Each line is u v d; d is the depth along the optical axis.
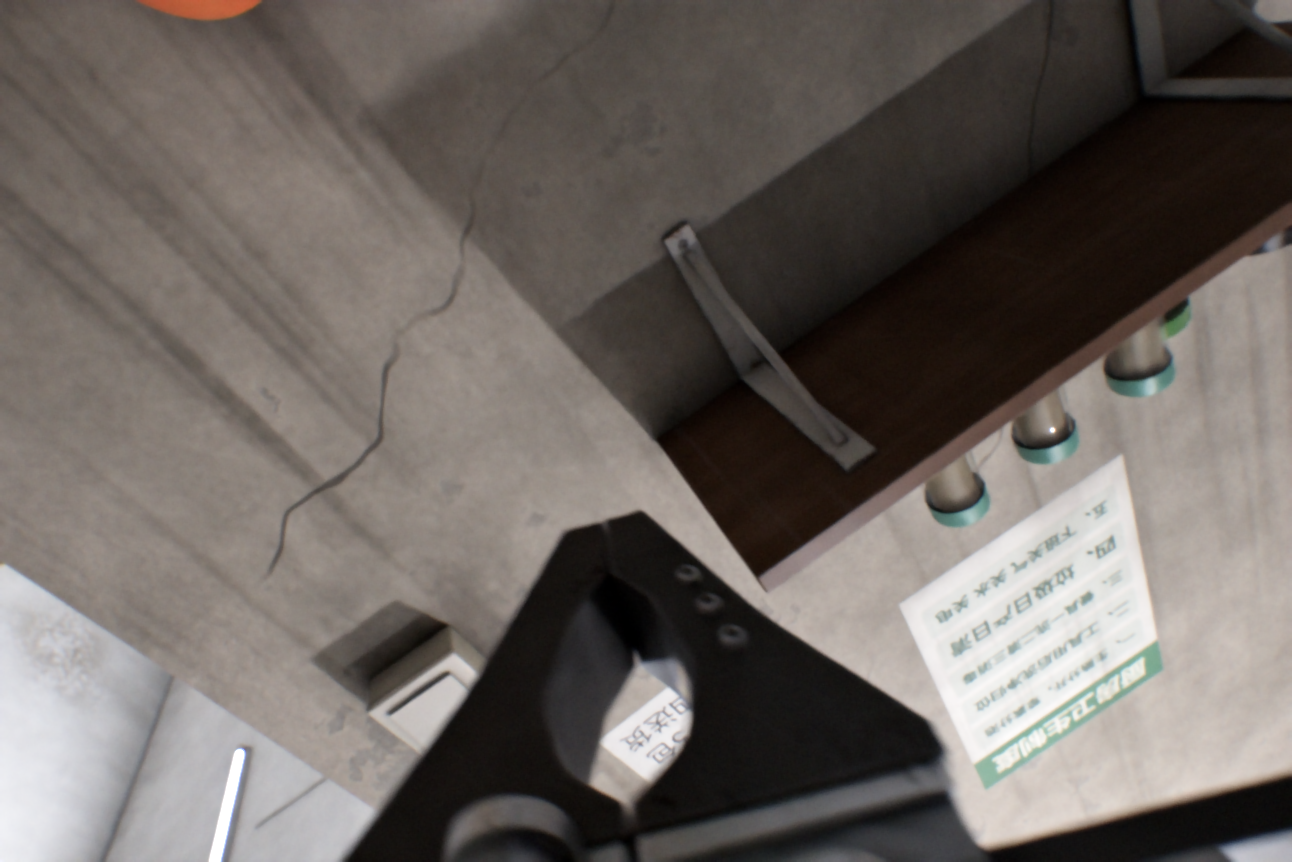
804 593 0.755
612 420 0.607
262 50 0.436
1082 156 0.610
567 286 0.550
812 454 0.508
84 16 0.407
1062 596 0.887
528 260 0.534
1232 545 0.952
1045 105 0.607
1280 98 0.531
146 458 0.511
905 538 0.766
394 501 0.579
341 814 3.458
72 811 4.166
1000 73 0.584
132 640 0.562
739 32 0.512
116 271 0.460
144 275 0.465
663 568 0.144
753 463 0.534
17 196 0.430
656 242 0.557
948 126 0.589
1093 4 0.583
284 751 4.047
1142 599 0.940
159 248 0.462
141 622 0.558
